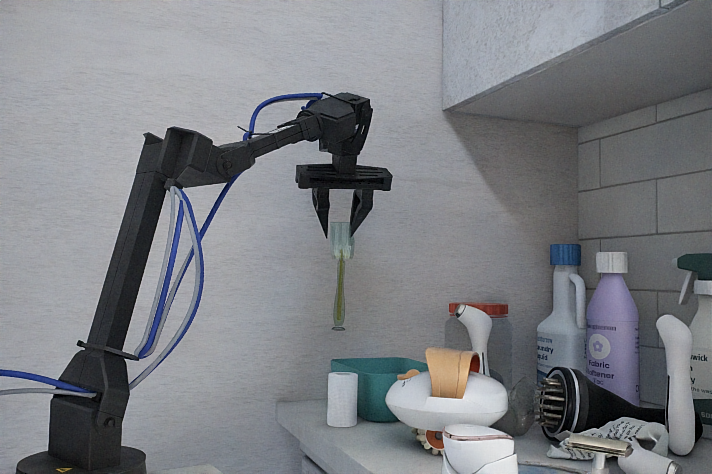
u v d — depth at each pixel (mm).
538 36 1049
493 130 1388
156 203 749
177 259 1155
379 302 1281
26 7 1092
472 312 1120
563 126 1450
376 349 1274
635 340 1127
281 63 1237
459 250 1347
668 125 1227
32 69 1090
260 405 1192
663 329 892
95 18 1128
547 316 1412
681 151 1197
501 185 1389
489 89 1184
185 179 817
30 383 1066
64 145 1101
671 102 1222
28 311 1070
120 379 687
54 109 1099
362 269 1272
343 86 1277
